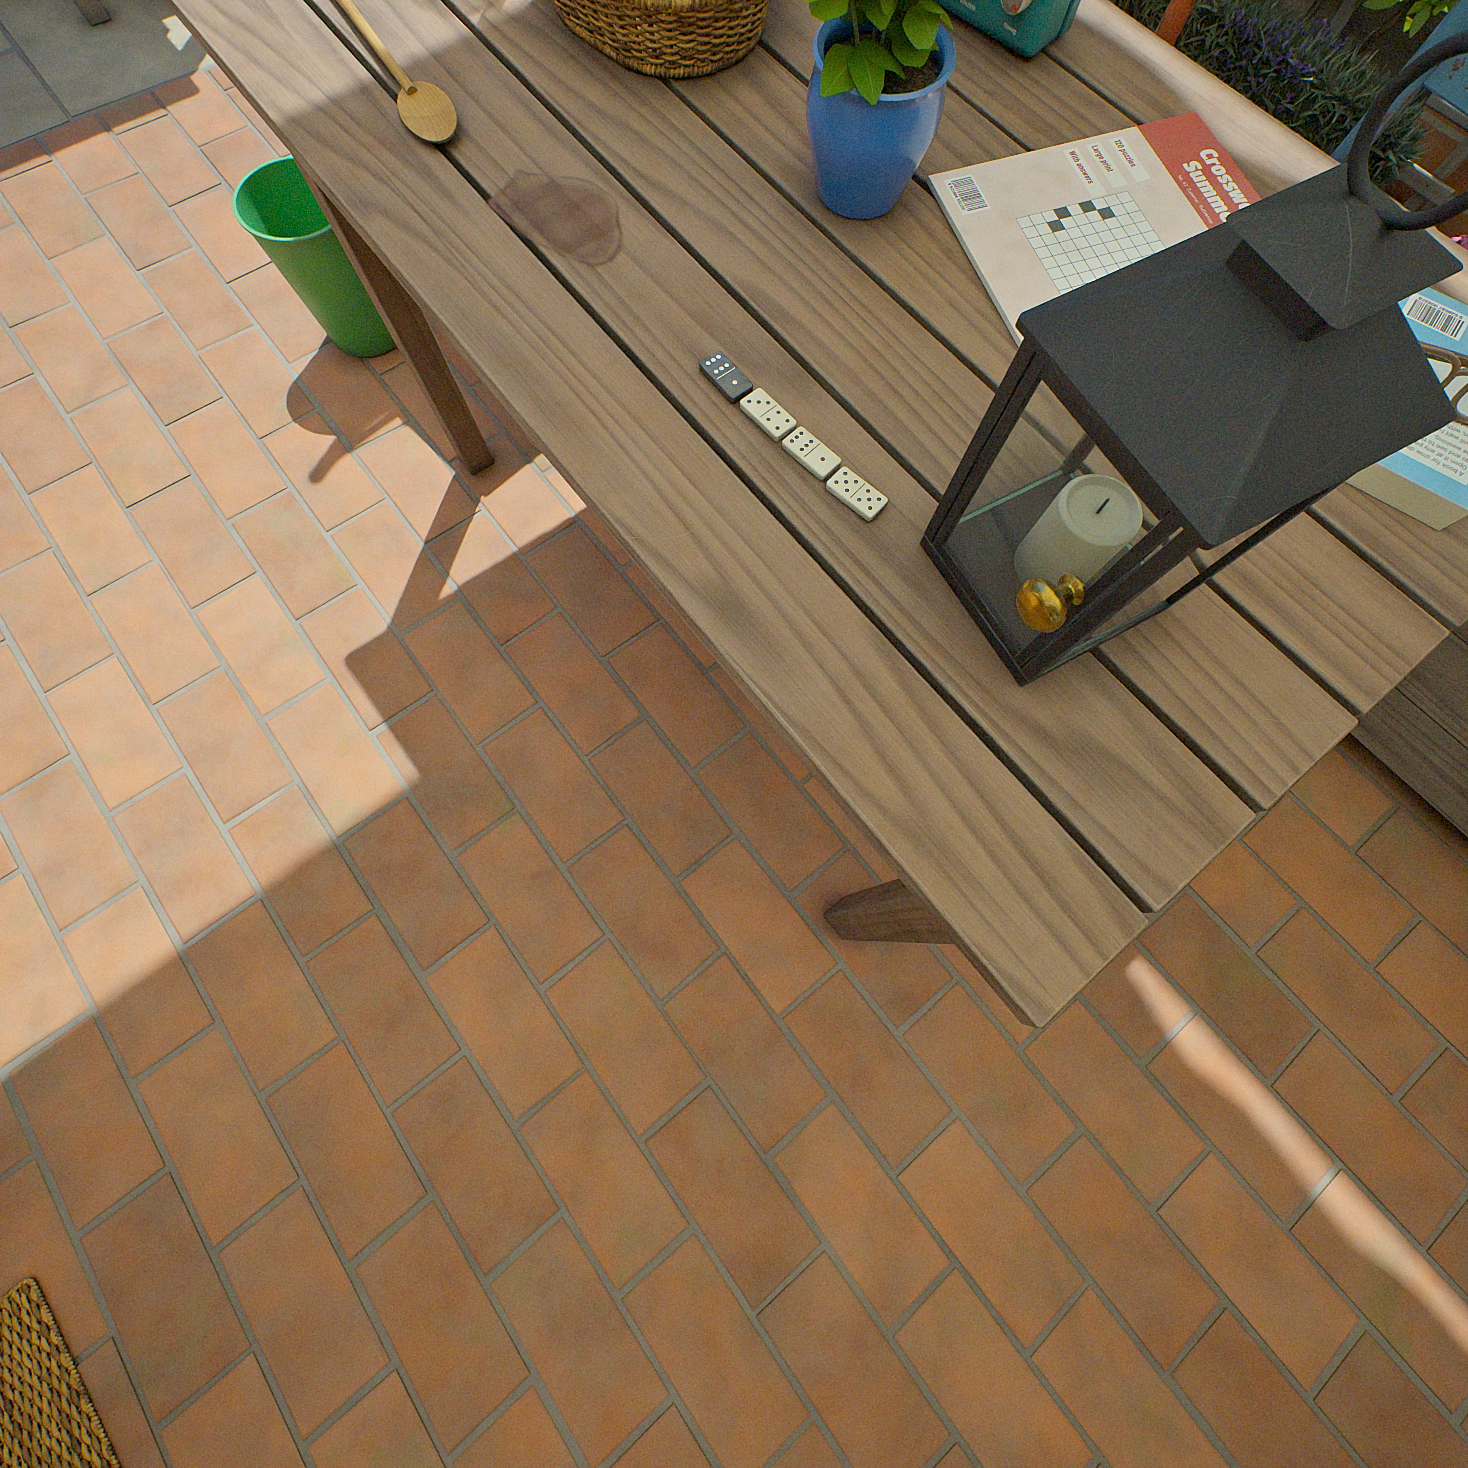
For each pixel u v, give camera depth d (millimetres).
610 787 1228
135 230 1591
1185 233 642
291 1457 942
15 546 1343
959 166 670
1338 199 272
